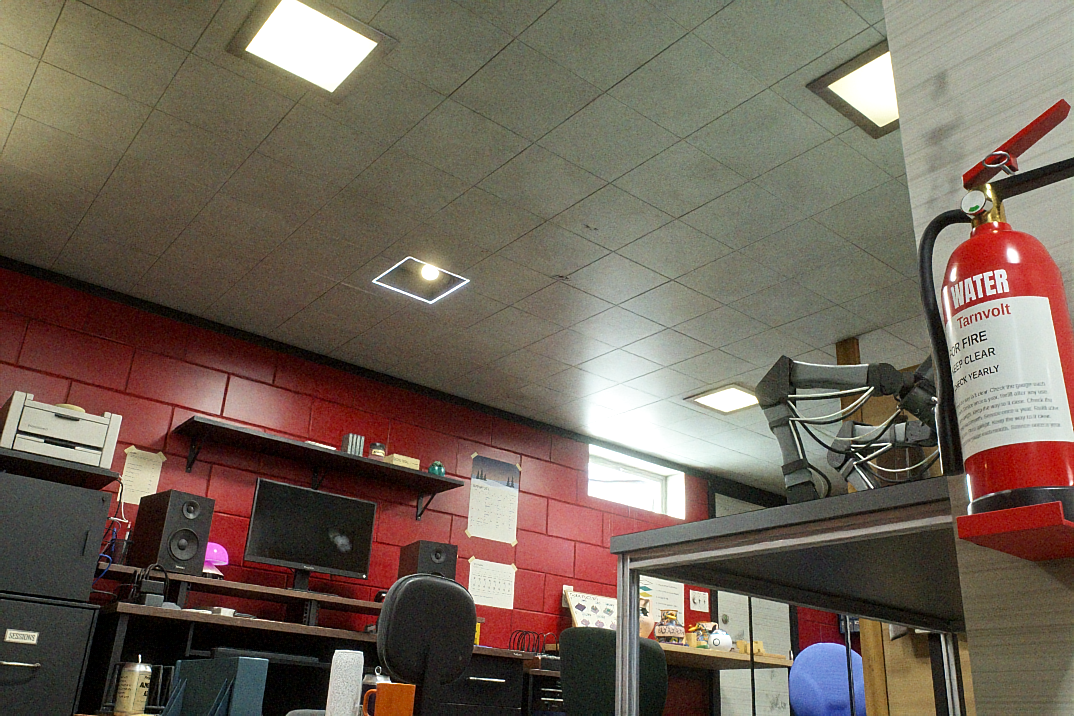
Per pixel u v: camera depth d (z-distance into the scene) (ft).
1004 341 2.685
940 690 8.027
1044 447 2.533
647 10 6.949
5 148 9.078
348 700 6.548
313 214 10.019
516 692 11.604
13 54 7.746
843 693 14.296
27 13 7.271
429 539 14.162
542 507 15.801
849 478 7.585
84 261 11.319
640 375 13.977
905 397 6.298
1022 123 3.308
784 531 4.637
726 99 7.873
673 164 8.808
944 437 2.864
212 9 7.152
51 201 10.003
